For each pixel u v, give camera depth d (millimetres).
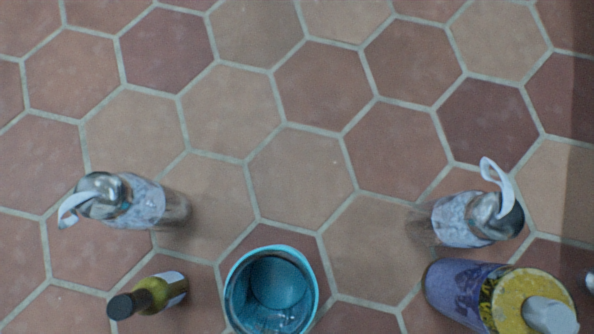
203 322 519
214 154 576
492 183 565
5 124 586
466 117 590
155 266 536
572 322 299
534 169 570
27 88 601
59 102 595
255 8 635
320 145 579
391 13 633
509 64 612
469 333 516
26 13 632
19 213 555
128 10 633
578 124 587
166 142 580
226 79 604
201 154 576
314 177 567
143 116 590
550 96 599
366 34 623
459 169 570
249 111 592
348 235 547
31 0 638
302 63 611
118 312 361
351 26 627
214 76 605
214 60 613
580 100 597
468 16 632
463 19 630
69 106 593
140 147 578
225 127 586
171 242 544
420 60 613
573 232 548
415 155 575
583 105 595
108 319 520
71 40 620
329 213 554
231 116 590
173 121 588
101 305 524
